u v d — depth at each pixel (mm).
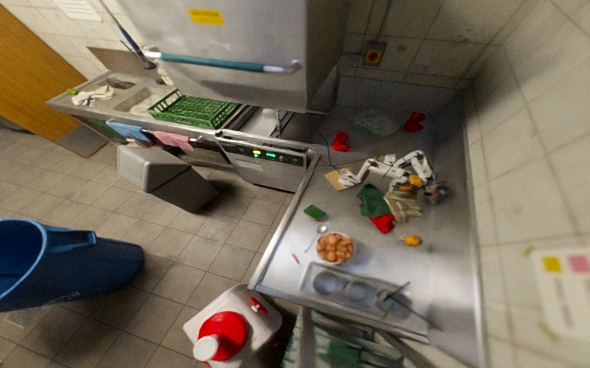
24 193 2086
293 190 1866
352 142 1289
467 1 869
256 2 545
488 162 766
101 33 1529
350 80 1331
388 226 921
